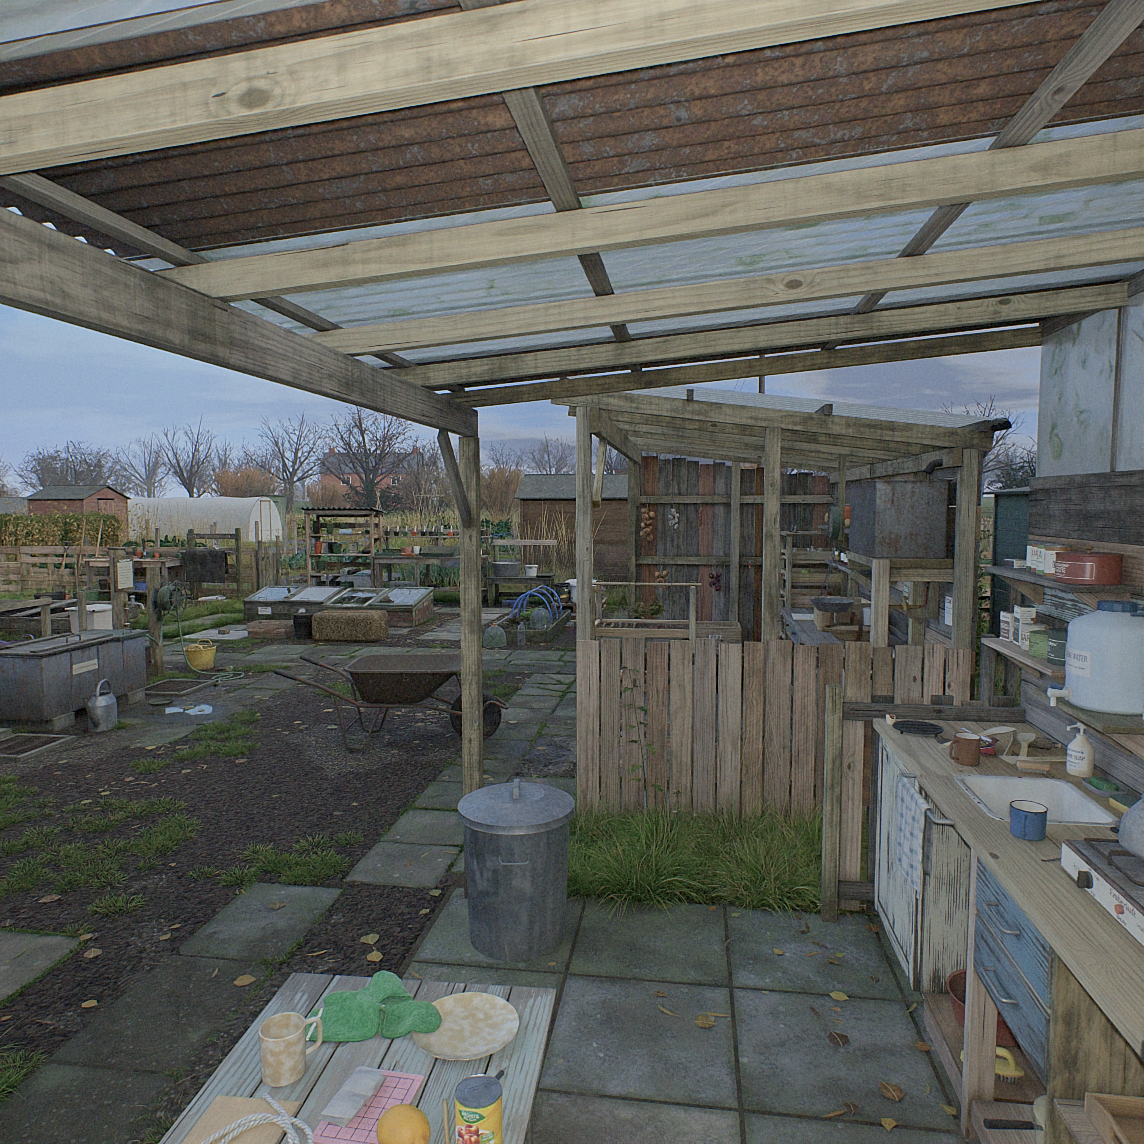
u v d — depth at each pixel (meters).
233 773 5.284
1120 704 2.210
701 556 7.770
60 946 3.222
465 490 3.456
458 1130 1.293
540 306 2.136
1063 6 1.026
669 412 4.188
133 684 7.173
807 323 2.638
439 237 1.533
